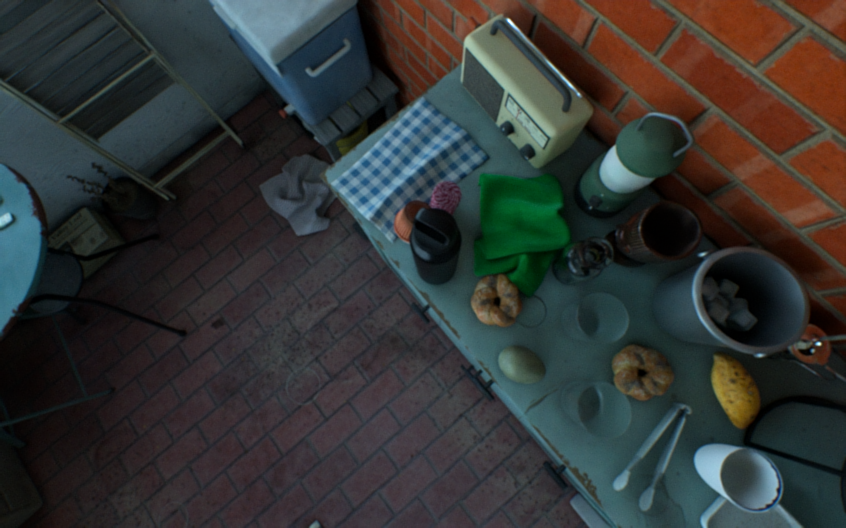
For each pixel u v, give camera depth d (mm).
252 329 1599
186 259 1694
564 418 643
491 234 704
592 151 743
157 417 1552
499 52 654
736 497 550
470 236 726
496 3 729
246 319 1613
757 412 587
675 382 641
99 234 1627
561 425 641
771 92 459
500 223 715
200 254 1694
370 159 777
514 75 642
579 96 617
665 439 624
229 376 1564
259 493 1457
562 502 1367
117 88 1312
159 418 1550
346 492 1432
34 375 1633
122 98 1345
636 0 514
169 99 1577
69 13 1091
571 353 665
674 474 612
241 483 1470
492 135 768
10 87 1115
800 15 394
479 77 699
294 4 1006
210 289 1654
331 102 1287
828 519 582
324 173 780
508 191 728
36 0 1083
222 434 1516
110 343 1637
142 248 1724
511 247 681
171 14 1342
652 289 677
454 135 763
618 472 619
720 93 507
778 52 429
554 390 654
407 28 1076
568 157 744
